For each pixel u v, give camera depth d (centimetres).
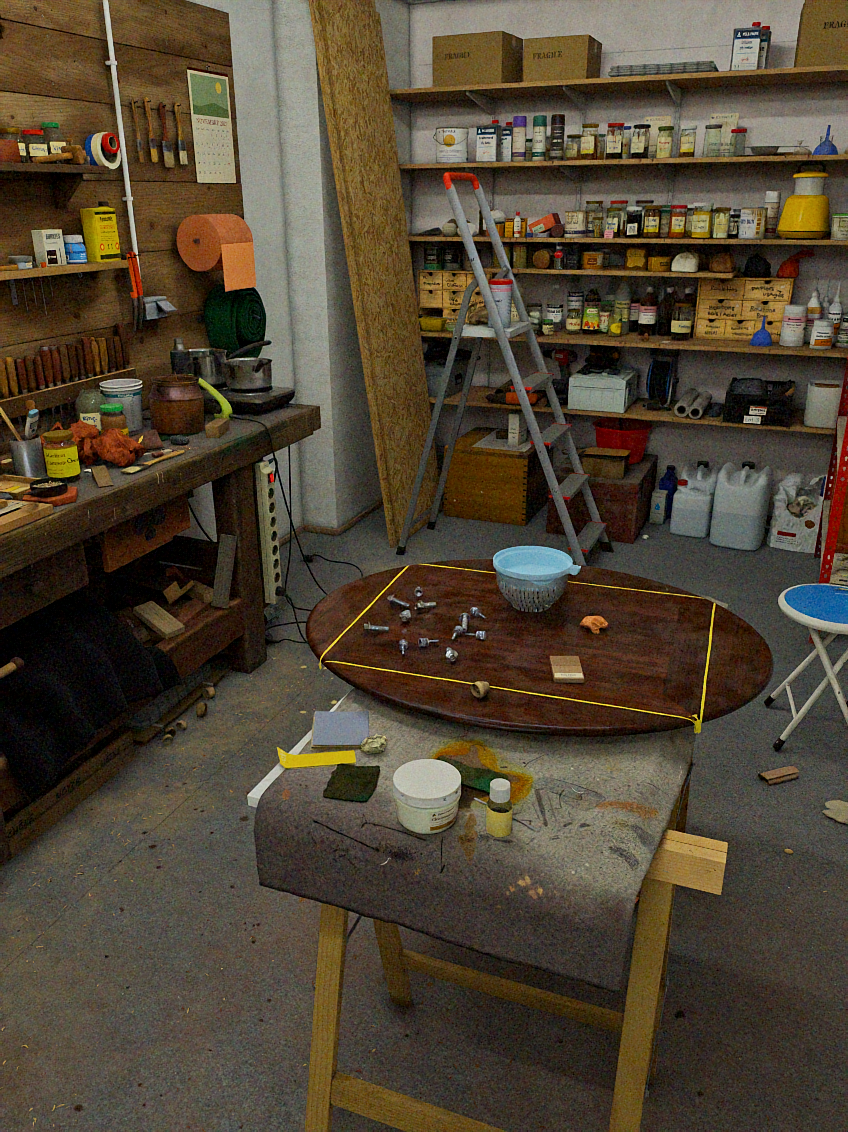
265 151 403.1
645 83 410.0
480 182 485.2
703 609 196.8
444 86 438.7
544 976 206.1
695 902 227.3
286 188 419.5
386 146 439.3
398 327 455.0
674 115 439.2
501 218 447.9
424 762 139.3
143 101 326.2
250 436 312.2
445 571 217.9
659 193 453.8
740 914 223.4
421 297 499.7
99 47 303.7
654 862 135.3
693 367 476.9
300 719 308.5
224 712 313.1
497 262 454.9
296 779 147.3
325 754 153.7
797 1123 173.1
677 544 460.0
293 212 422.3
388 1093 157.9
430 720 163.8
